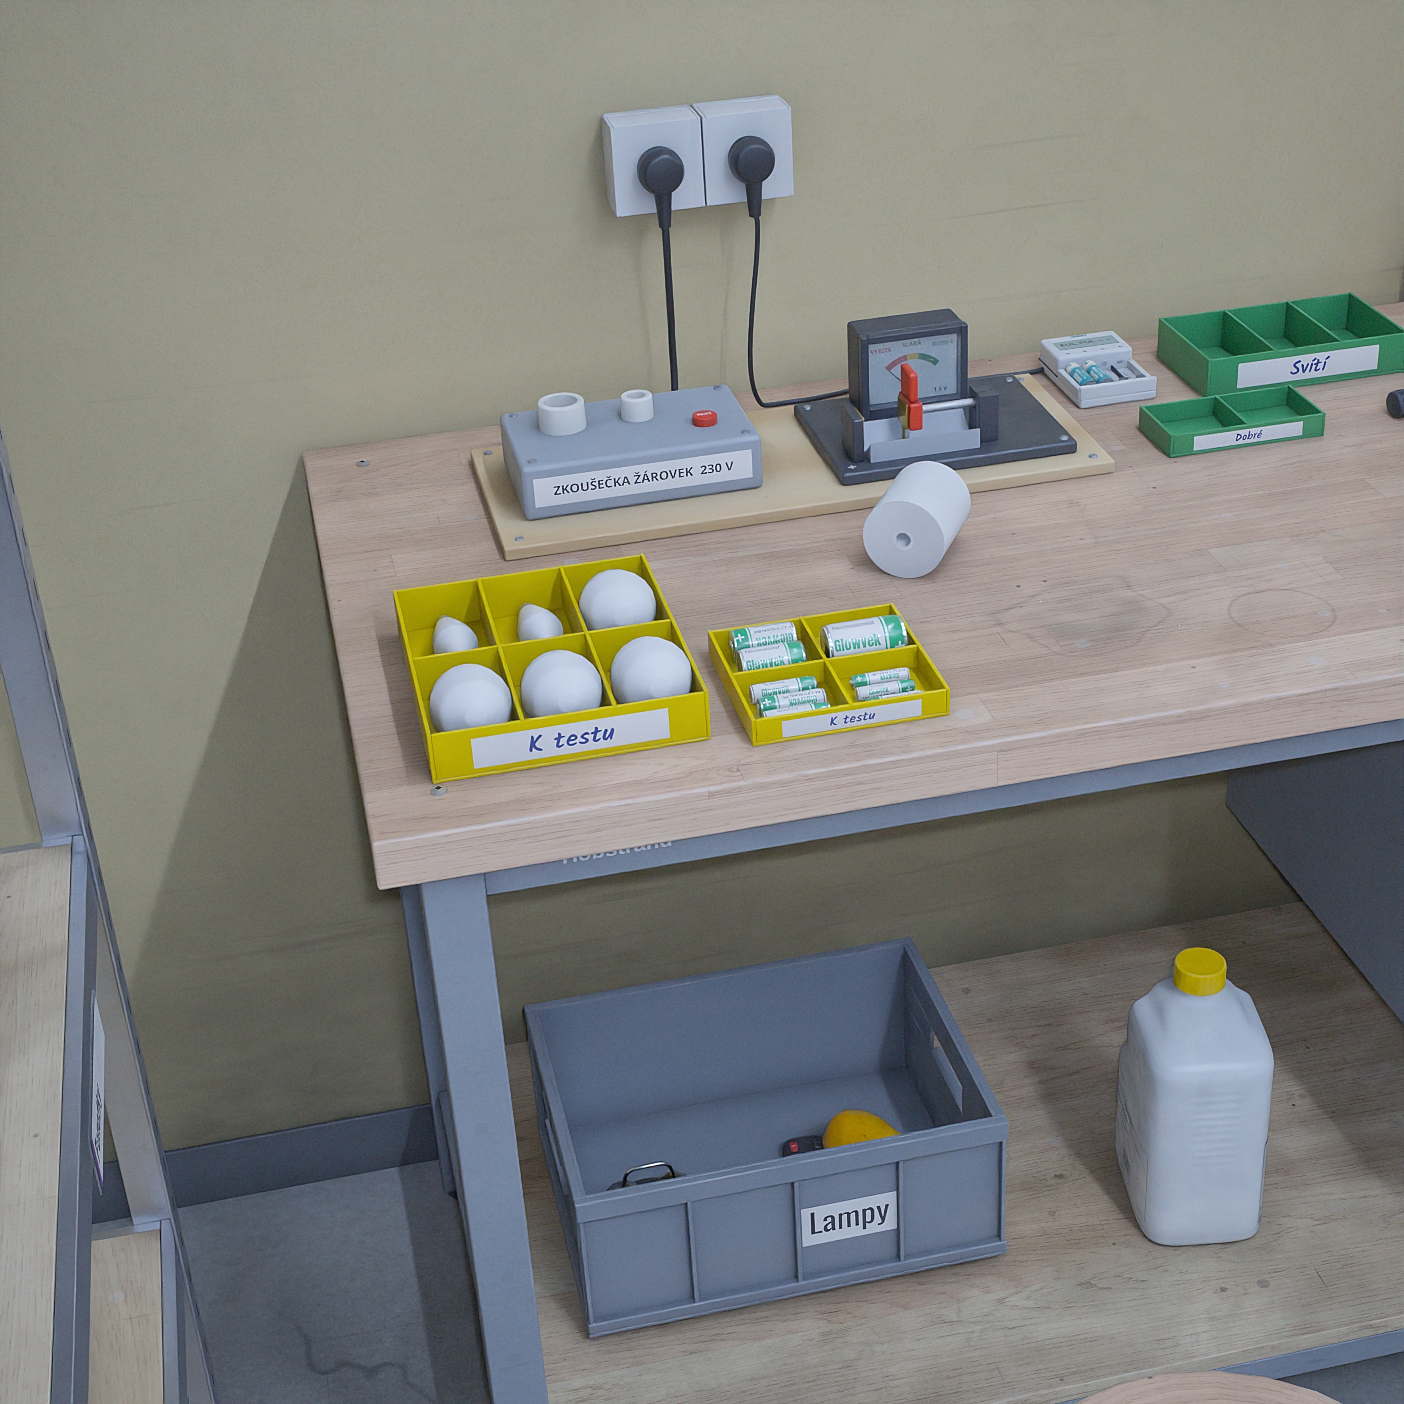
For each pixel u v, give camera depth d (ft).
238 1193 8.313
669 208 6.663
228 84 6.449
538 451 6.363
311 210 6.671
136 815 7.500
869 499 6.378
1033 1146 7.459
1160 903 8.637
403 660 5.760
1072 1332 6.737
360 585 6.147
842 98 6.860
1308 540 6.069
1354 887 7.151
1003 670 5.545
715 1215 6.688
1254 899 8.729
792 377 7.263
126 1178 5.748
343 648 5.835
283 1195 8.319
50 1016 4.644
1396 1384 7.251
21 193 6.468
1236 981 8.164
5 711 7.220
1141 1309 6.802
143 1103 5.650
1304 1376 7.301
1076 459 6.513
